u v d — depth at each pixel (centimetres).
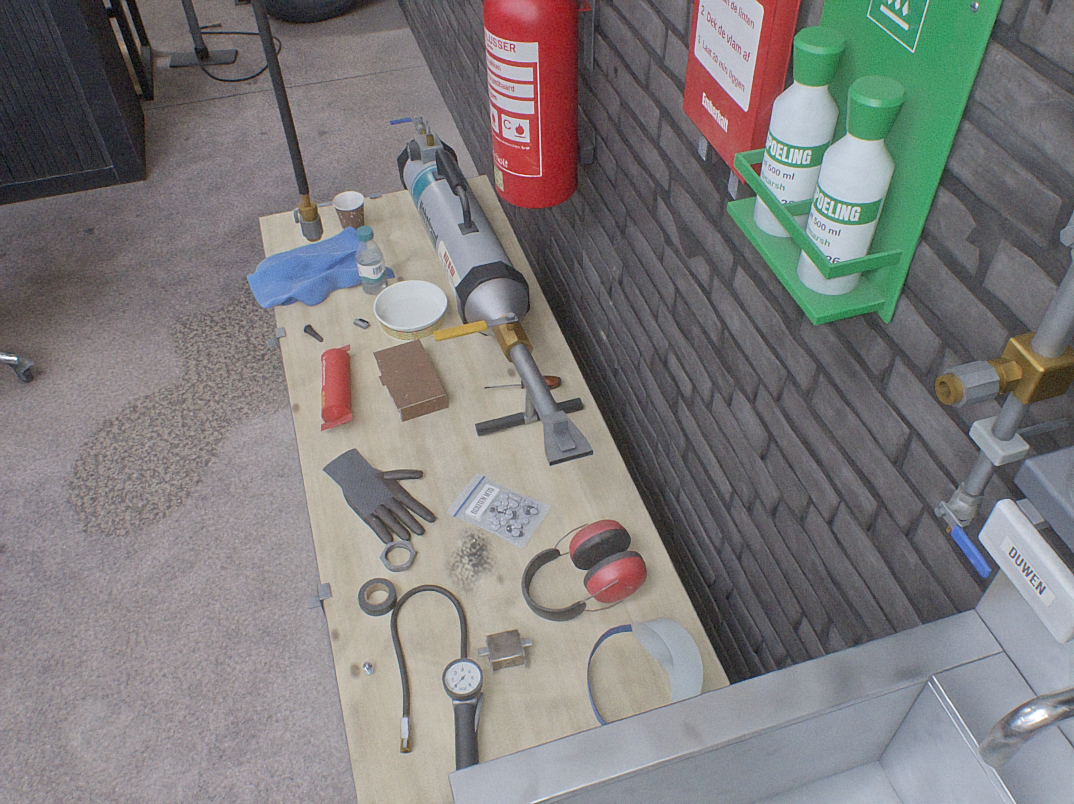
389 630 141.7
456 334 161.3
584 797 76.7
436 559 150.3
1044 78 66.8
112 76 276.2
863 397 100.3
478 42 246.7
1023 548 61.3
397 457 165.1
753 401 129.1
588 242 188.7
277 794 161.3
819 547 118.7
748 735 78.1
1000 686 80.3
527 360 159.7
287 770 164.1
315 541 153.1
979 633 83.8
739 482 139.5
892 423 96.1
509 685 135.2
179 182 291.1
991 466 71.9
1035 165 69.5
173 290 255.0
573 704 133.1
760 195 94.3
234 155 301.2
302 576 191.5
